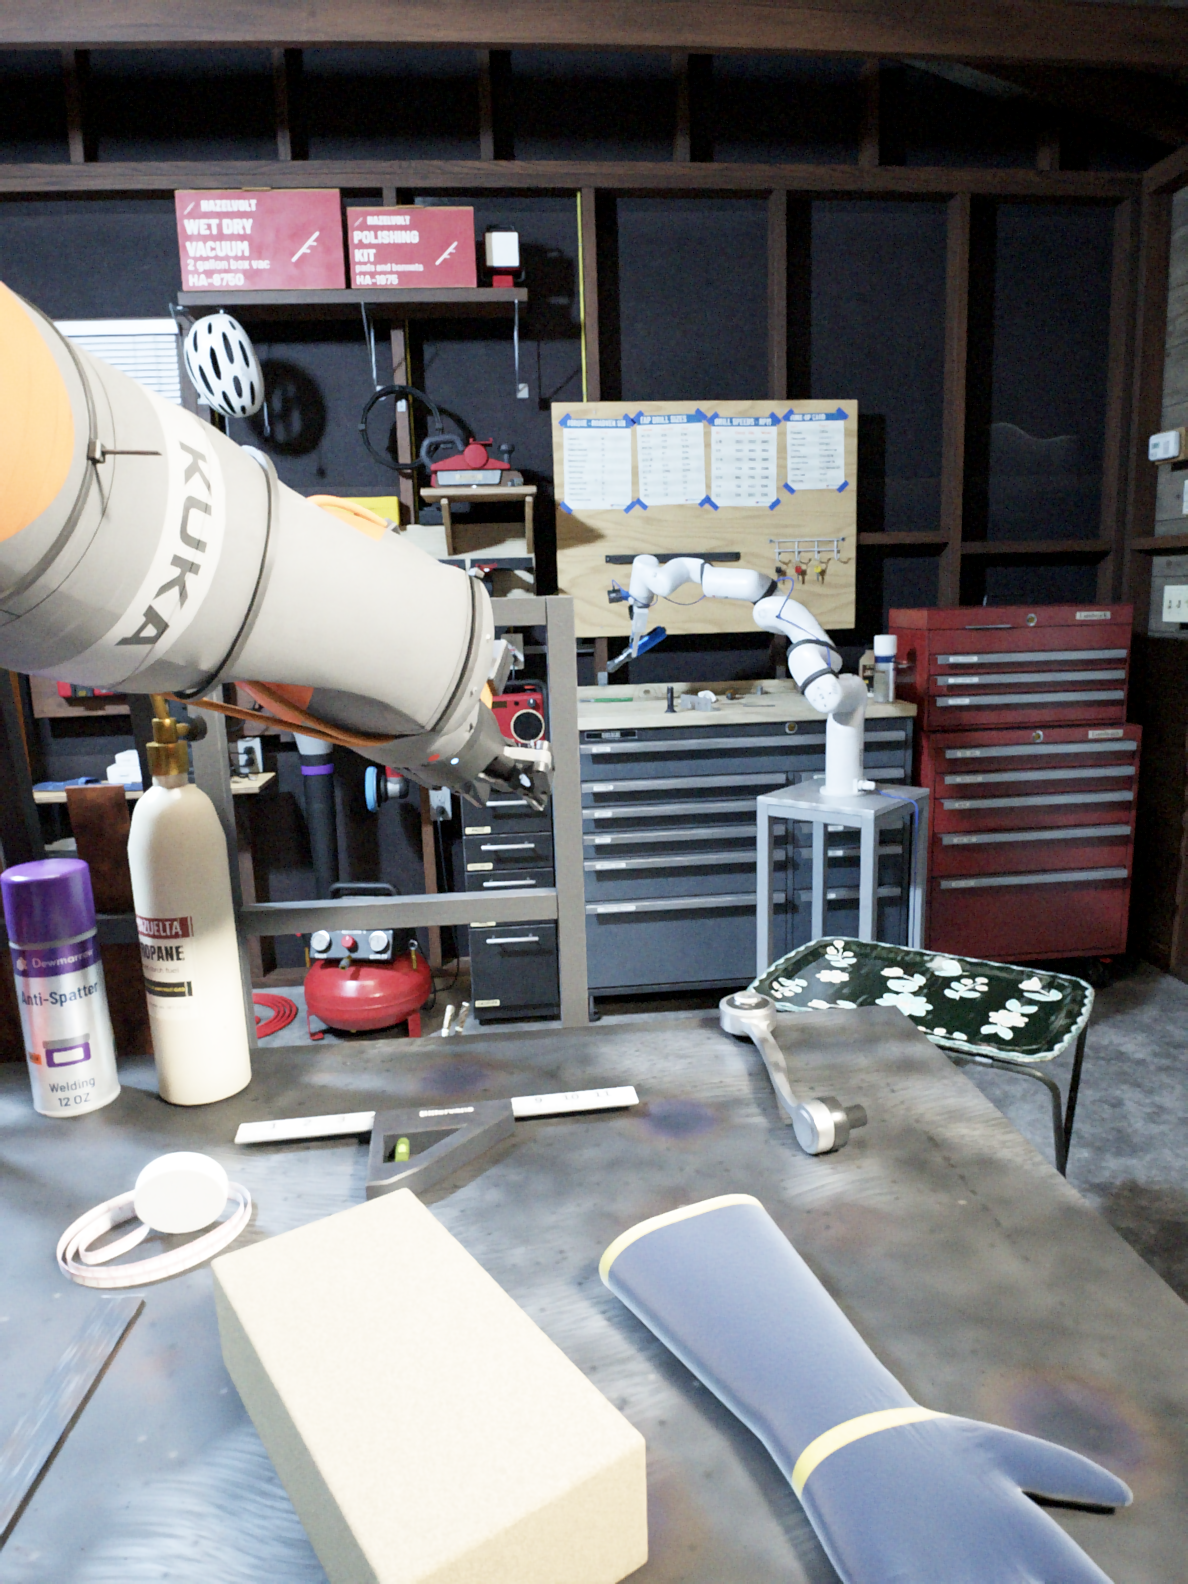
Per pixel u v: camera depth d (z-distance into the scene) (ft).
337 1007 9.596
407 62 10.087
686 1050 2.962
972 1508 1.379
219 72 9.935
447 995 11.101
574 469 10.678
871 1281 1.944
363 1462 1.311
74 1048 2.647
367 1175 2.247
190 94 9.947
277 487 1.521
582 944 3.173
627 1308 1.893
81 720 10.979
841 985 5.597
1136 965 11.312
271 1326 1.568
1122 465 11.286
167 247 10.191
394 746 2.153
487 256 9.859
